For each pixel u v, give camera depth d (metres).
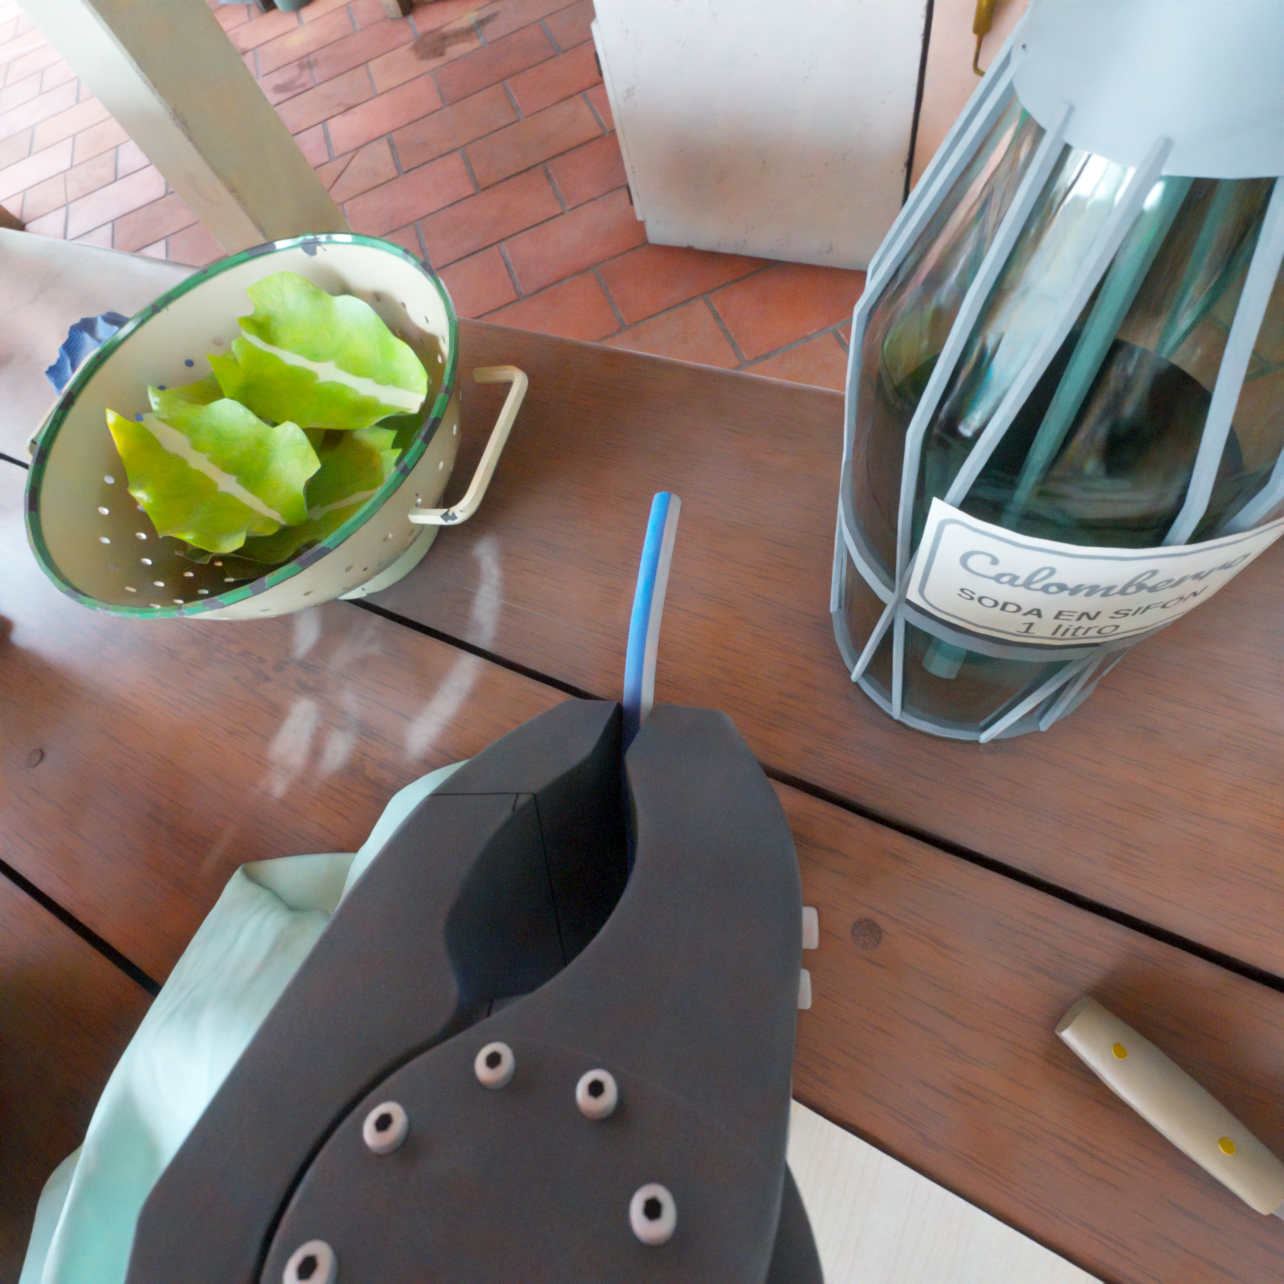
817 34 1.075
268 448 0.325
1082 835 0.247
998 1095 0.223
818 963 0.250
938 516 0.143
